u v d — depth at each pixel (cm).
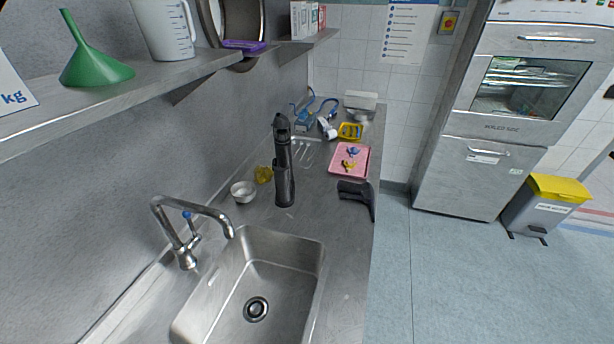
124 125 53.5
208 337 75.0
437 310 148.2
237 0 96.0
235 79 90.9
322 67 184.8
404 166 218.6
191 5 65.1
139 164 58.8
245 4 96.2
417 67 166.8
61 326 49.0
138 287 63.4
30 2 36.3
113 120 51.1
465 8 141.4
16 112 27.9
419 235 193.9
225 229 52.5
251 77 101.7
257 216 88.8
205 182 85.0
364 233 83.0
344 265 73.3
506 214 200.4
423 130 193.1
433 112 182.0
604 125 157.8
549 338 137.2
